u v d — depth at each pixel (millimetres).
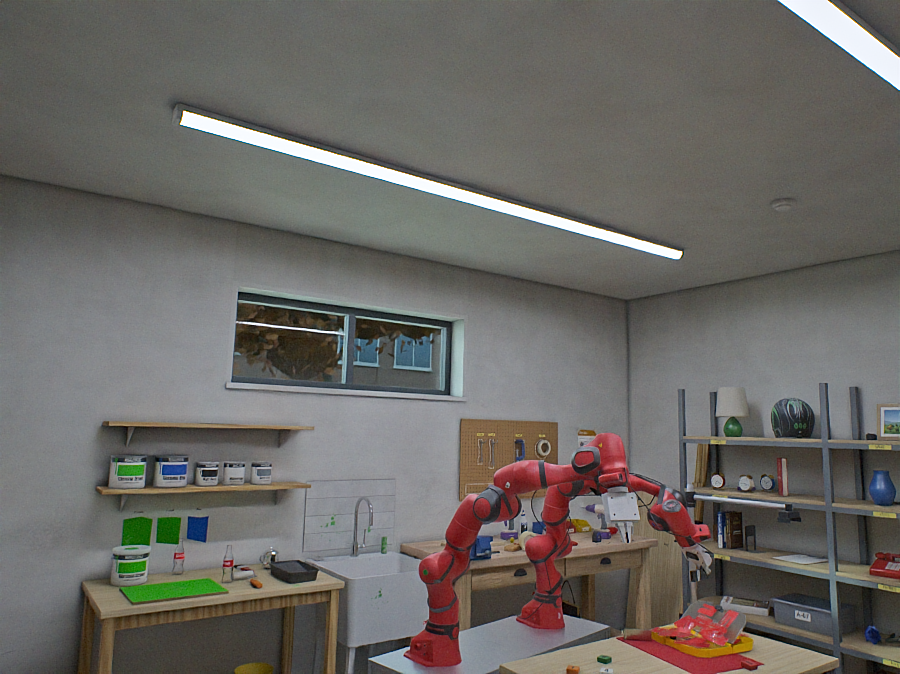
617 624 5230
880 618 3893
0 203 3129
